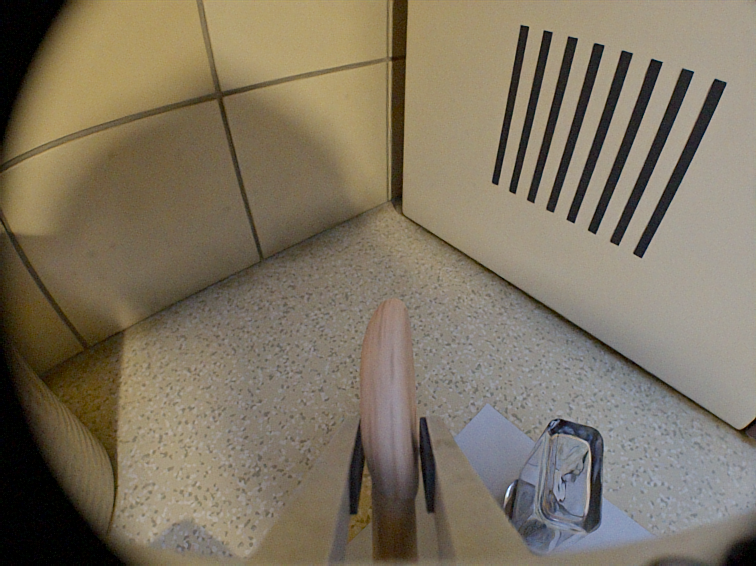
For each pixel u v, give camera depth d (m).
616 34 0.187
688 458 0.228
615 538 0.192
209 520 0.186
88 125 0.197
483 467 0.221
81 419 0.216
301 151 0.317
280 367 0.264
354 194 0.387
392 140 0.389
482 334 0.299
